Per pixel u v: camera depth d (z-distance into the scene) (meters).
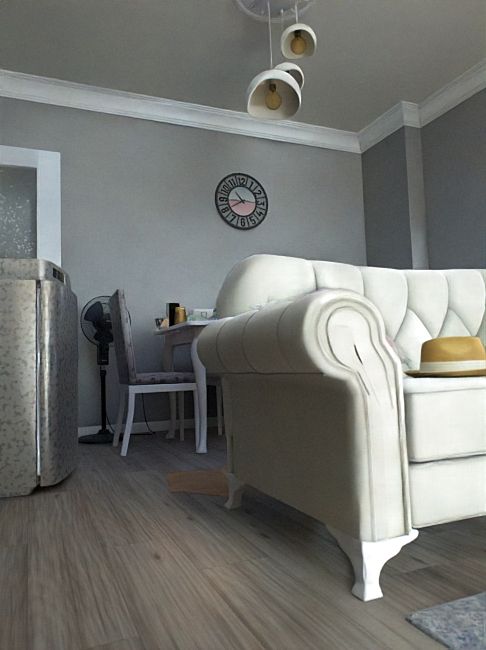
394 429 1.121
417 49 3.623
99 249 3.987
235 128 4.515
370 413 1.100
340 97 4.245
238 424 1.699
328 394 1.183
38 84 3.835
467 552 1.298
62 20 3.200
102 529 1.585
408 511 1.116
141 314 4.074
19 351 2.071
